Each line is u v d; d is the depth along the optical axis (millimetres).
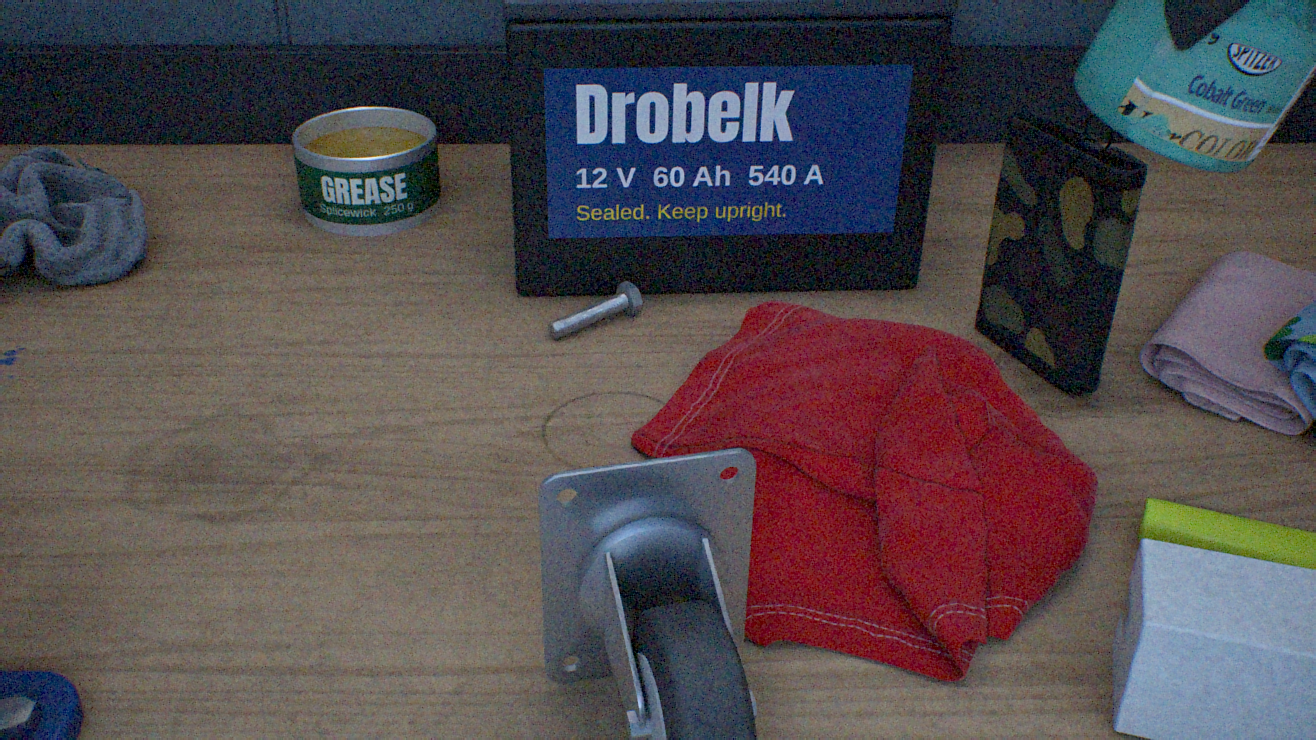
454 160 956
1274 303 739
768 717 502
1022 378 709
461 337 742
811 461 601
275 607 552
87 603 553
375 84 955
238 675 518
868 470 618
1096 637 540
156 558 578
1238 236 859
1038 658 530
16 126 966
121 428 663
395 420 671
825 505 604
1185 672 471
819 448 612
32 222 768
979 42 971
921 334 710
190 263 815
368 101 962
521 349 731
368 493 619
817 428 622
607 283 777
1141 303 781
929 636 537
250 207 885
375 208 840
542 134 726
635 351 730
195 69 946
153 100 958
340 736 492
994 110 976
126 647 531
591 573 475
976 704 508
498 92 960
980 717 503
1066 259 670
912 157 745
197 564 575
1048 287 688
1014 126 684
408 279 800
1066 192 660
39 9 943
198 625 542
